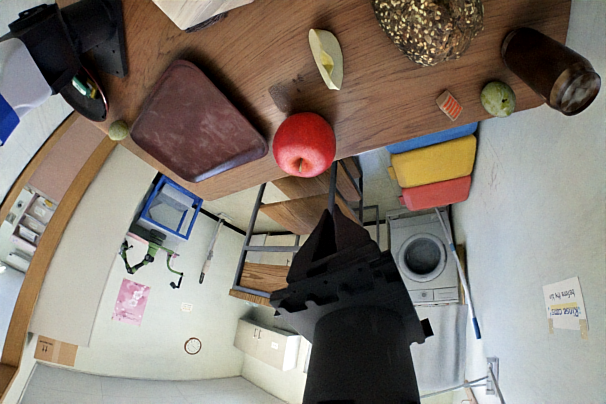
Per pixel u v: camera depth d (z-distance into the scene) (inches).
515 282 13.47
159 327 65.73
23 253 57.72
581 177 4.66
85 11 3.45
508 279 15.38
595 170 3.61
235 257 115.05
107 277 36.80
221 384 72.82
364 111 9.63
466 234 39.34
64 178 34.33
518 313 11.80
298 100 9.70
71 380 23.63
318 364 2.74
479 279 28.37
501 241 17.92
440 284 50.19
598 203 3.56
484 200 23.61
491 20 3.98
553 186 7.34
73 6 2.95
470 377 24.66
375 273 3.41
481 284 26.86
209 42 7.12
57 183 32.26
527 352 8.38
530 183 10.36
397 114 9.32
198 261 94.00
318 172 9.92
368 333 2.92
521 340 9.99
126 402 31.01
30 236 64.35
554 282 6.96
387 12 4.60
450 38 4.45
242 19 6.21
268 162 14.71
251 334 92.10
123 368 44.50
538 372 5.91
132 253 66.20
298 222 47.20
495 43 4.63
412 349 21.38
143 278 67.43
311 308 3.84
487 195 21.96
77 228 32.48
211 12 3.49
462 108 7.54
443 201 32.97
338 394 2.00
